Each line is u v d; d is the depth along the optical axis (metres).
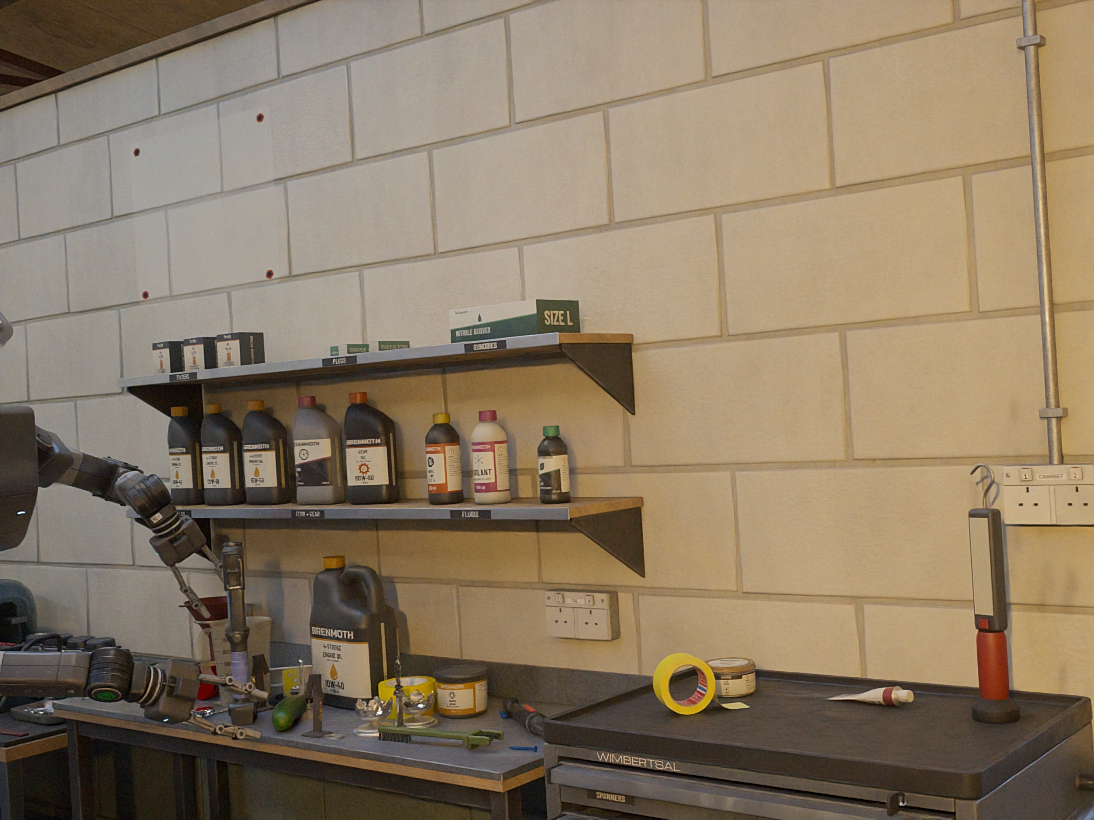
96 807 3.643
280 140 3.077
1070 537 2.014
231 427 3.019
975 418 2.098
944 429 2.129
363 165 2.914
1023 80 2.032
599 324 2.538
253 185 3.144
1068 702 1.987
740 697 2.170
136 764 3.523
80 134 3.568
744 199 2.337
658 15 2.432
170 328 3.358
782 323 2.300
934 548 2.148
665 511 2.464
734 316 2.358
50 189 3.666
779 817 1.752
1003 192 2.058
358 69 2.912
